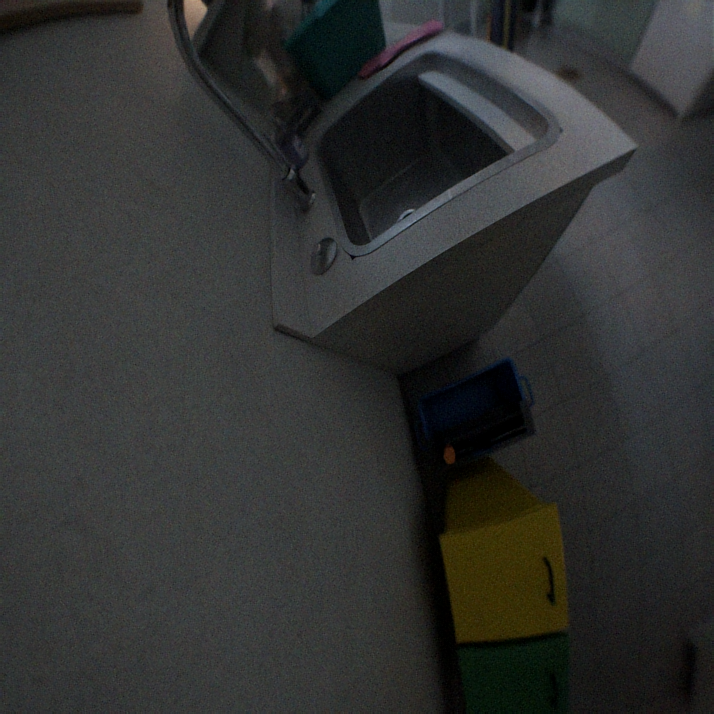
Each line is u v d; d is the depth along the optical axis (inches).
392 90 13.14
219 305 7.23
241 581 4.42
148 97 4.27
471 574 13.38
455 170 17.15
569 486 19.95
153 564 2.64
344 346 16.02
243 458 6.33
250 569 4.85
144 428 3.61
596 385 19.14
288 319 10.63
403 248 9.55
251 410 7.38
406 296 11.66
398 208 21.09
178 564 3.16
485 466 27.10
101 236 3.01
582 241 21.37
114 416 2.94
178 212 5.90
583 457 19.18
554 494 21.46
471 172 14.80
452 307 15.31
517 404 22.09
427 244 8.79
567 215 6.70
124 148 3.52
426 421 32.31
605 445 16.72
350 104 14.64
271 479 7.13
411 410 40.80
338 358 16.68
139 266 4.21
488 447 24.54
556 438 22.99
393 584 12.55
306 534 7.58
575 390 21.73
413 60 10.70
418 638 12.86
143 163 4.35
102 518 2.03
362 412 17.84
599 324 19.33
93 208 2.71
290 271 12.34
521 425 21.02
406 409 38.59
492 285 13.39
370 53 13.39
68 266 2.13
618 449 14.91
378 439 19.50
